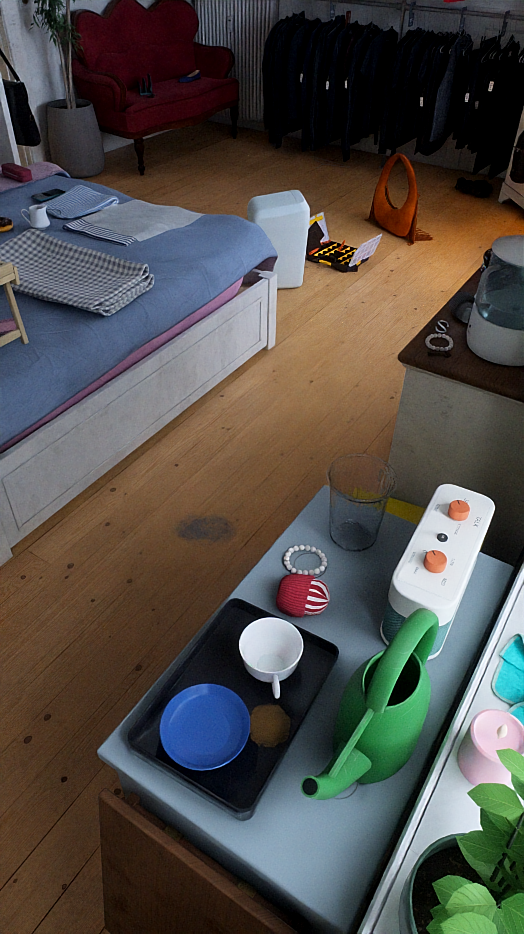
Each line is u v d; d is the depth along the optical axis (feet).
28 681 5.845
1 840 4.865
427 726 2.921
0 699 5.710
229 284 8.490
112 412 7.489
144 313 7.383
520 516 5.236
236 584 6.712
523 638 3.016
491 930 1.472
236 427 8.688
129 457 8.185
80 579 6.721
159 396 8.166
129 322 7.242
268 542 7.156
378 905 2.258
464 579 2.995
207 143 18.532
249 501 7.634
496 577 3.573
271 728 2.880
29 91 15.118
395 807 2.658
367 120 16.012
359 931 2.211
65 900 4.584
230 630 3.259
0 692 5.760
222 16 17.989
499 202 15.374
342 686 3.061
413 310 11.256
